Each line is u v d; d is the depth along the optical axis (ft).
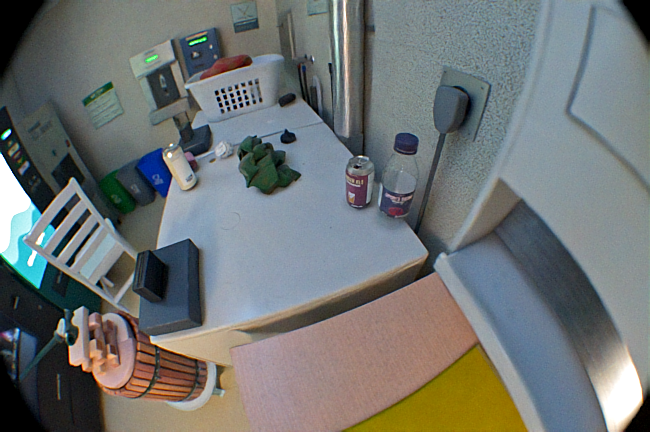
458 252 0.726
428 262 2.082
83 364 1.017
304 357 1.148
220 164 2.388
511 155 0.409
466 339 1.128
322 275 1.441
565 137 0.260
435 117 1.222
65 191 2.019
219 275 1.451
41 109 1.900
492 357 0.480
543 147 0.319
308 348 1.185
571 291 0.467
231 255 1.563
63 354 1.748
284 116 3.146
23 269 1.362
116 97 4.144
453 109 1.058
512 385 0.390
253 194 1.996
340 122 2.321
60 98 2.769
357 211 1.798
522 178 0.398
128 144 5.370
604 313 0.329
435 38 1.051
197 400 2.439
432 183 1.585
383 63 1.683
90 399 1.786
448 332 1.179
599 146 0.191
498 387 0.861
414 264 1.544
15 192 1.308
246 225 1.752
